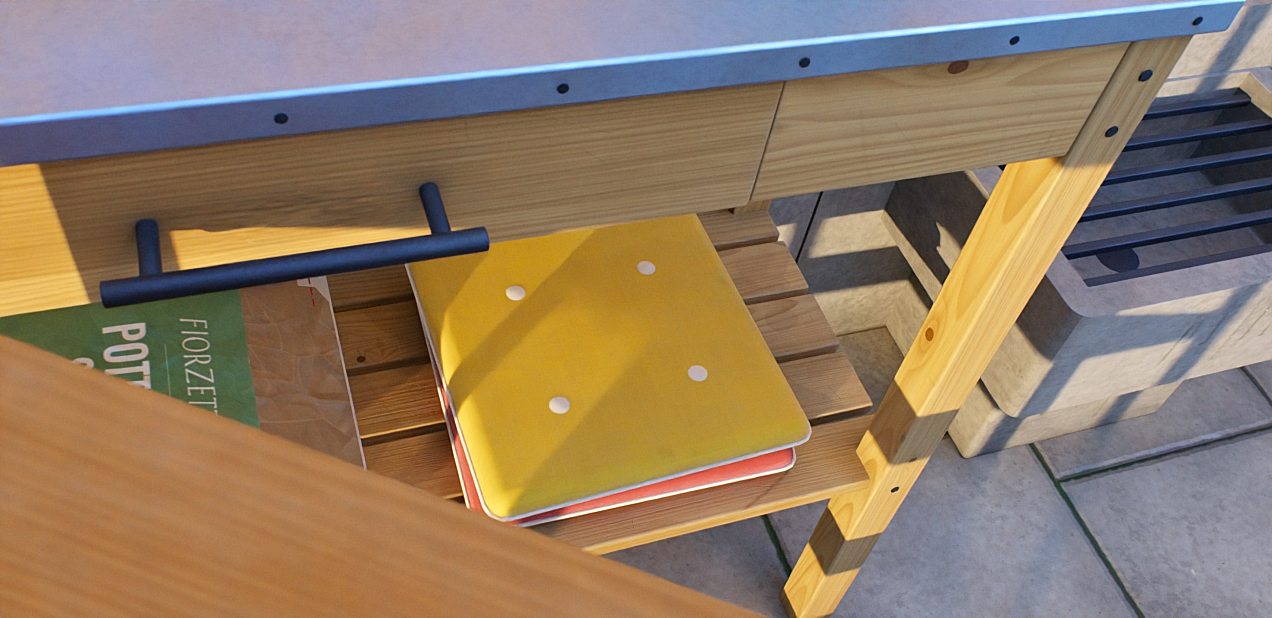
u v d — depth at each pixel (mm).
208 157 488
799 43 543
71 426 215
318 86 472
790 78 559
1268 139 1378
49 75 453
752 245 1227
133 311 902
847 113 612
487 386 954
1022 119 670
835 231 1368
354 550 207
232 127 470
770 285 1176
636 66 519
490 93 502
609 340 1006
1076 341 1102
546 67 503
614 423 949
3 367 221
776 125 601
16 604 192
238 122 469
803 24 552
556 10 530
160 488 210
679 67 528
